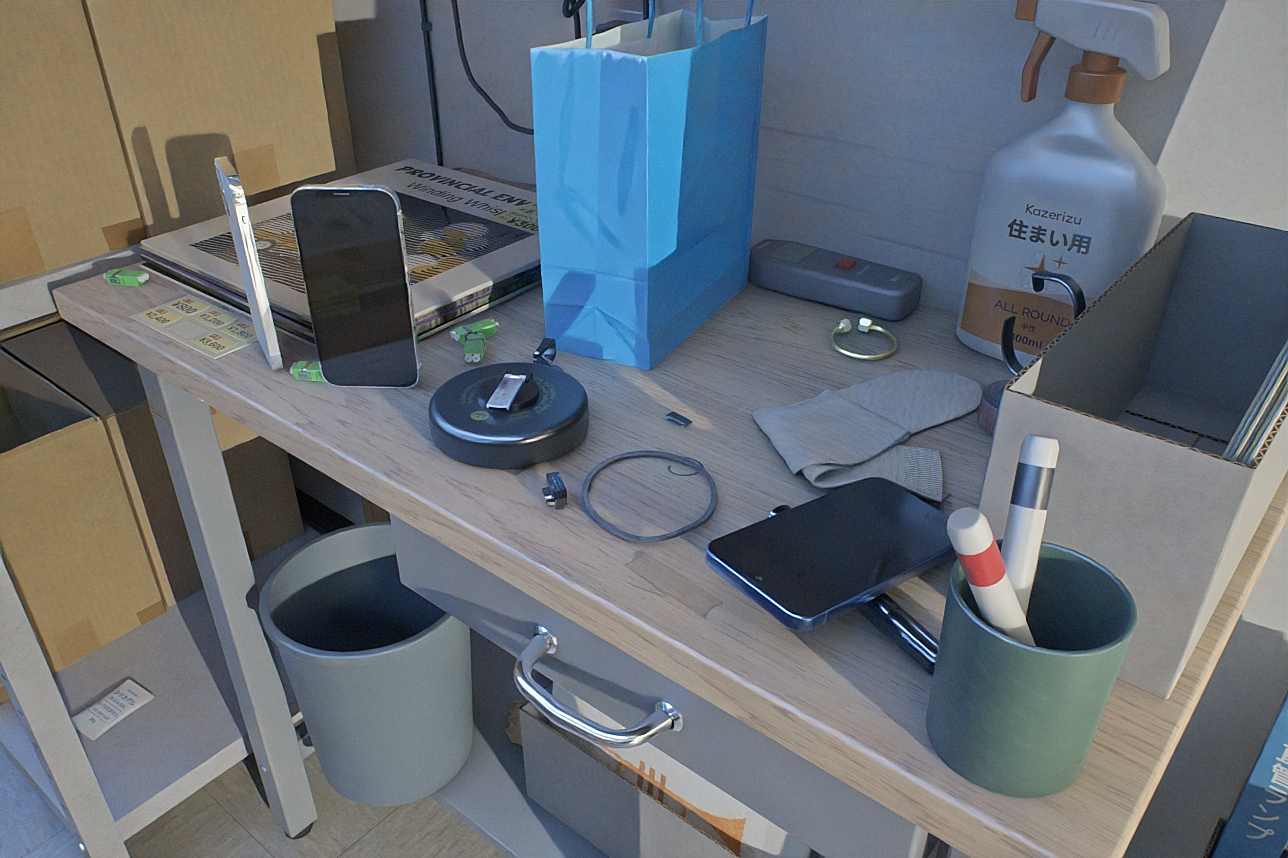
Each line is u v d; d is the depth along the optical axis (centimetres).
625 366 75.8
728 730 56.1
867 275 82.8
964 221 80.6
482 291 83.2
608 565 56.2
